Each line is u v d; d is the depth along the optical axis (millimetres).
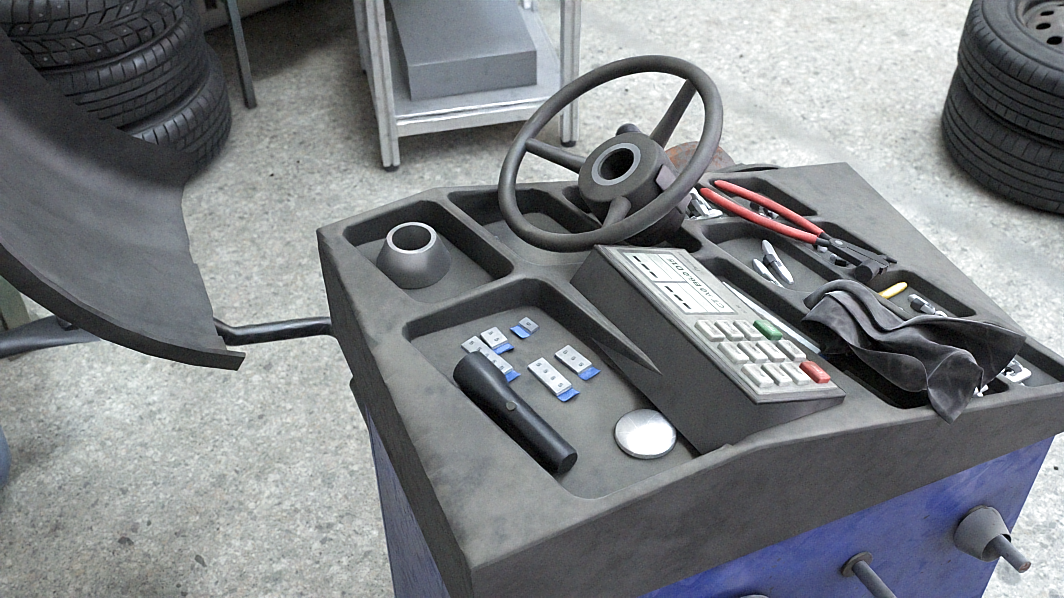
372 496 2214
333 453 2290
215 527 2165
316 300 2609
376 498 2210
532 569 1026
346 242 1273
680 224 1334
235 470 2261
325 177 2936
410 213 1315
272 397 2398
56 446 2308
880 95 3186
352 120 3117
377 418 1257
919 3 3547
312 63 3324
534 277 1213
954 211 2822
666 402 1105
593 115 3126
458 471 1055
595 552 1050
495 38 2933
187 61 2787
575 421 1116
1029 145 2719
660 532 1073
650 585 1128
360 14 3142
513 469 1051
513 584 1029
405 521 1425
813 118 3109
